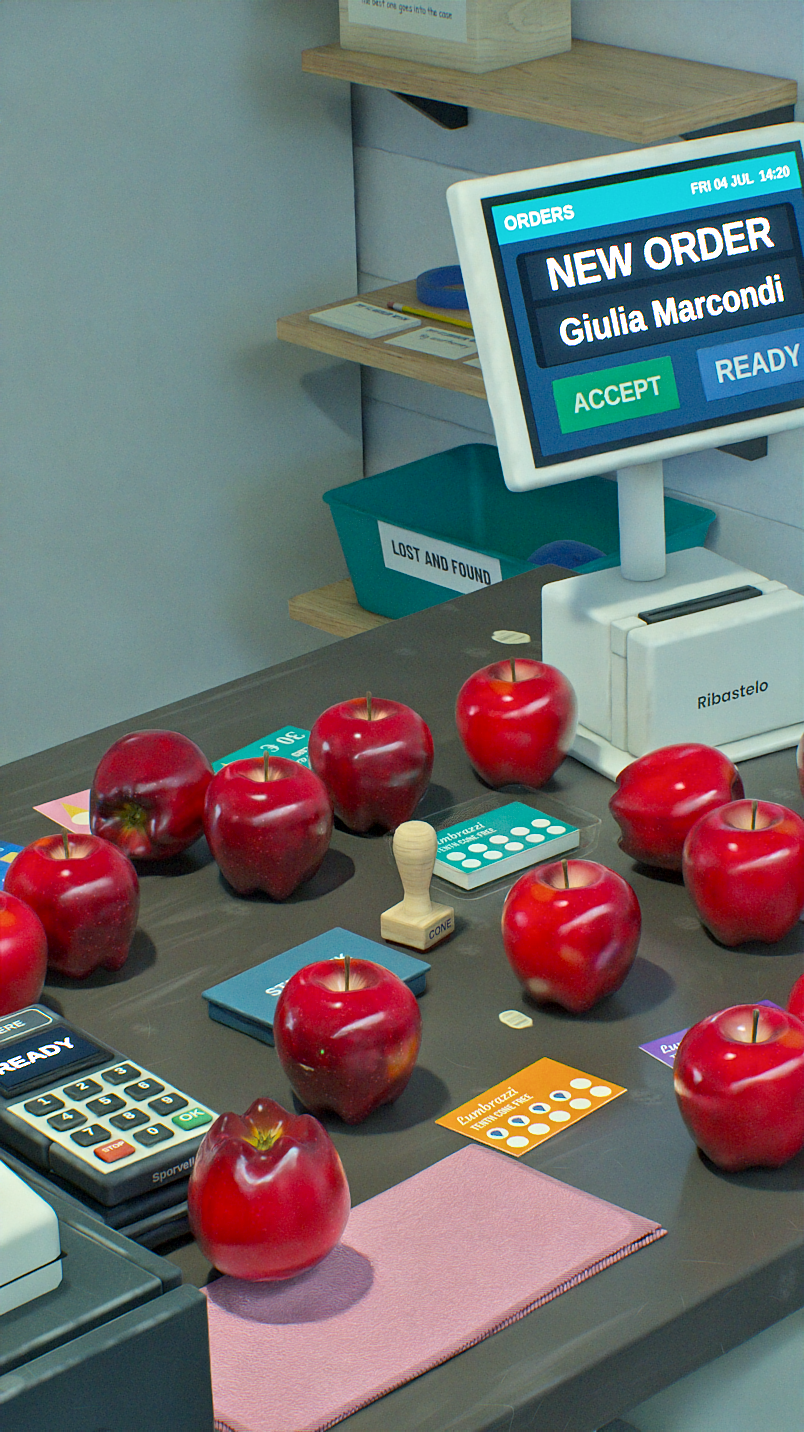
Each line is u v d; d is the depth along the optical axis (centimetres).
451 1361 155.5
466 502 394.0
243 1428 150.6
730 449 361.5
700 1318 160.1
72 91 365.7
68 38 363.4
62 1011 187.2
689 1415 196.8
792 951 191.3
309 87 388.3
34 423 374.2
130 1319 140.5
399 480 386.7
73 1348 138.7
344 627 381.6
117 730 222.0
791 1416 190.4
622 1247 163.3
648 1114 175.3
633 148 367.2
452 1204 167.3
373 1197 168.5
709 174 212.0
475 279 204.7
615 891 183.3
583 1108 175.8
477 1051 181.8
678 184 210.9
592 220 208.0
